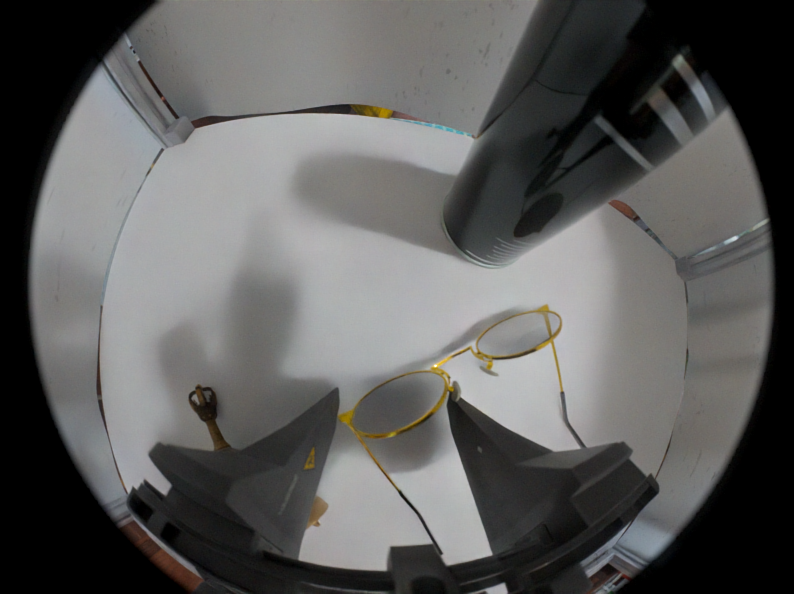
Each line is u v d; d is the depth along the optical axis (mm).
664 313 148
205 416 82
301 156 143
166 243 118
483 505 53
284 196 134
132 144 88
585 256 146
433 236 136
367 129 154
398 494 98
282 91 132
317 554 74
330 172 141
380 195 140
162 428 83
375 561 77
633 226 168
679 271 164
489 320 127
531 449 51
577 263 143
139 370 90
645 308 144
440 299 127
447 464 105
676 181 94
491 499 50
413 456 105
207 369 104
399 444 107
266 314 117
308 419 67
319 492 93
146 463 63
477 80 110
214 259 120
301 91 137
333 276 125
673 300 156
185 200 128
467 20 65
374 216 136
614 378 125
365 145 149
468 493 100
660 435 109
